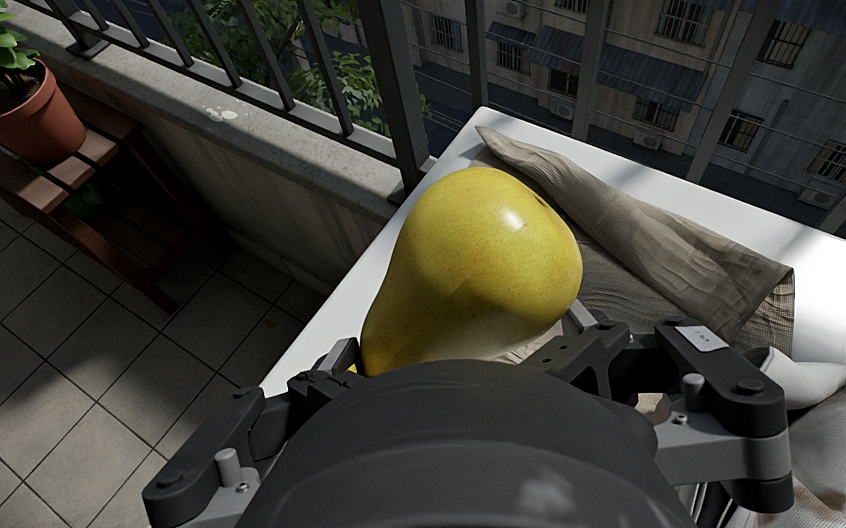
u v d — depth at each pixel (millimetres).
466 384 80
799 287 336
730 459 111
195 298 1386
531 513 51
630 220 350
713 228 364
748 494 112
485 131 410
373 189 799
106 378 1295
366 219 844
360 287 368
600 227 358
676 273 343
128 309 1389
